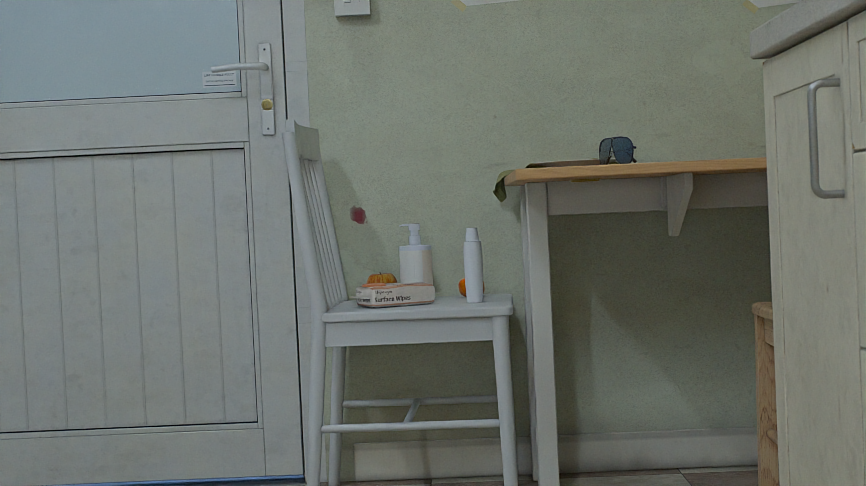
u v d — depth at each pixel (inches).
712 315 129.55
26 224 131.61
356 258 130.22
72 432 131.47
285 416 130.78
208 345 131.49
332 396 128.31
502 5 129.26
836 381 63.07
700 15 128.84
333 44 129.74
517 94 129.45
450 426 113.10
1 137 130.75
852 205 58.82
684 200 105.73
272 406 130.78
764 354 102.05
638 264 129.59
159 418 131.79
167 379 131.67
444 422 113.19
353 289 130.30
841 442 62.69
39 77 131.20
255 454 130.96
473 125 129.62
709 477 124.69
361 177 130.01
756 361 102.92
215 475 131.11
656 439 129.40
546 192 114.16
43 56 131.14
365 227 130.12
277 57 129.90
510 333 130.06
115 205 131.35
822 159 63.76
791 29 65.33
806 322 68.16
